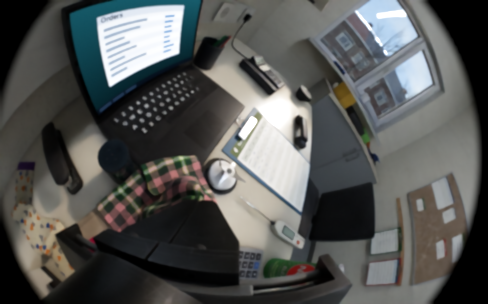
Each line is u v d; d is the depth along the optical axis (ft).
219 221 0.279
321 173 4.487
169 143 0.869
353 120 2.830
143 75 0.788
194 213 0.309
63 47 0.199
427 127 2.033
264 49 3.557
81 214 0.446
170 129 0.905
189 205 0.354
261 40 3.370
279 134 1.619
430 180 1.652
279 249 1.053
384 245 2.172
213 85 1.291
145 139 0.786
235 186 1.054
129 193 0.627
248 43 3.576
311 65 3.339
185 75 1.148
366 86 2.972
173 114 0.951
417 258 0.980
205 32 1.565
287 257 1.059
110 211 0.548
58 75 0.320
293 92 2.498
